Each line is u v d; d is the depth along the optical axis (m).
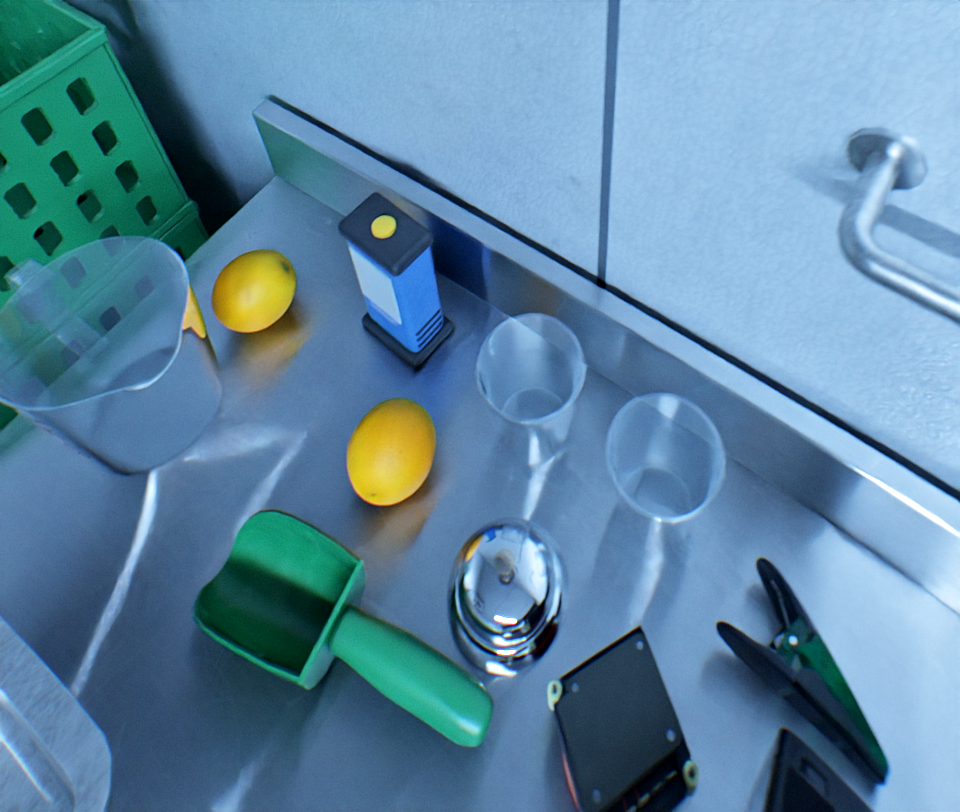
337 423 0.730
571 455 0.710
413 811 0.582
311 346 0.776
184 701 0.619
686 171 0.571
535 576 0.617
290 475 0.703
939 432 0.588
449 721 0.571
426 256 0.690
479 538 0.637
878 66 0.433
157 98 1.063
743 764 0.593
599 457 0.709
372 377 0.756
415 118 0.736
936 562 0.621
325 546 0.639
